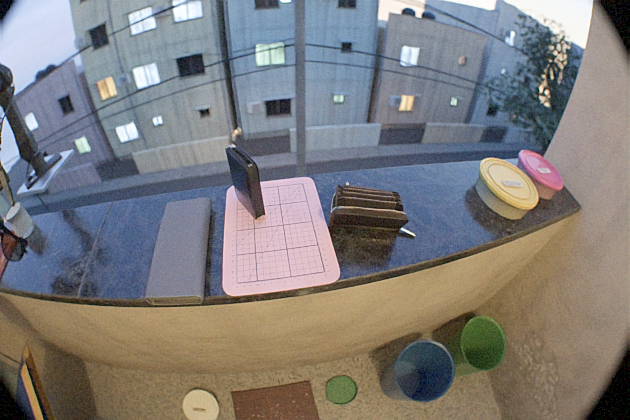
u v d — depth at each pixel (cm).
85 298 30.3
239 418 79.3
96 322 42.4
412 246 39.9
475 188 50.6
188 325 45.4
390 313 60.5
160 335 49.4
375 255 38.9
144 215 44.5
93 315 39.4
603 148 35.2
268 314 45.4
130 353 63.4
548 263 60.7
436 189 50.1
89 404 66.5
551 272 58.8
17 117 37.0
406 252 39.1
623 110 24.4
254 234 41.6
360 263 37.9
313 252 39.1
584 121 40.6
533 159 53.1
